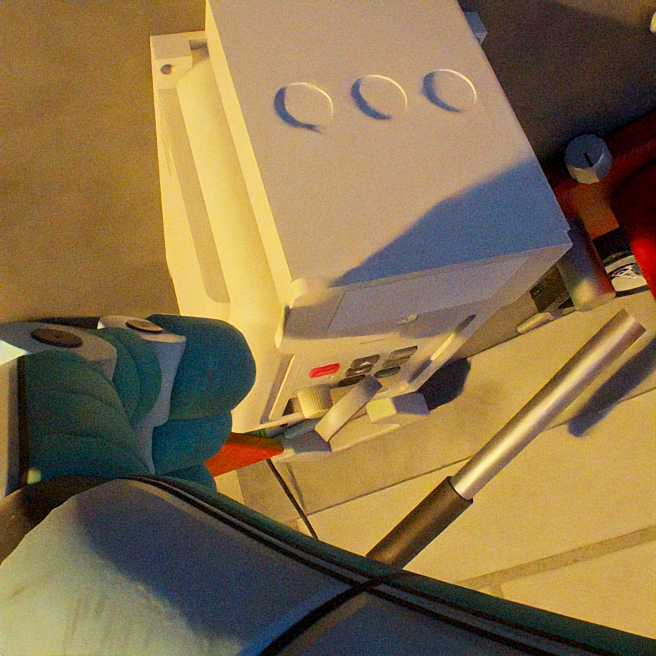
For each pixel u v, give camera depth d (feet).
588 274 1.179
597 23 0.798
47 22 0.577
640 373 1.976
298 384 0.798
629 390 1.987
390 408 1.900
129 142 0.769
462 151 0.580
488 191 0.568
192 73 0.643
